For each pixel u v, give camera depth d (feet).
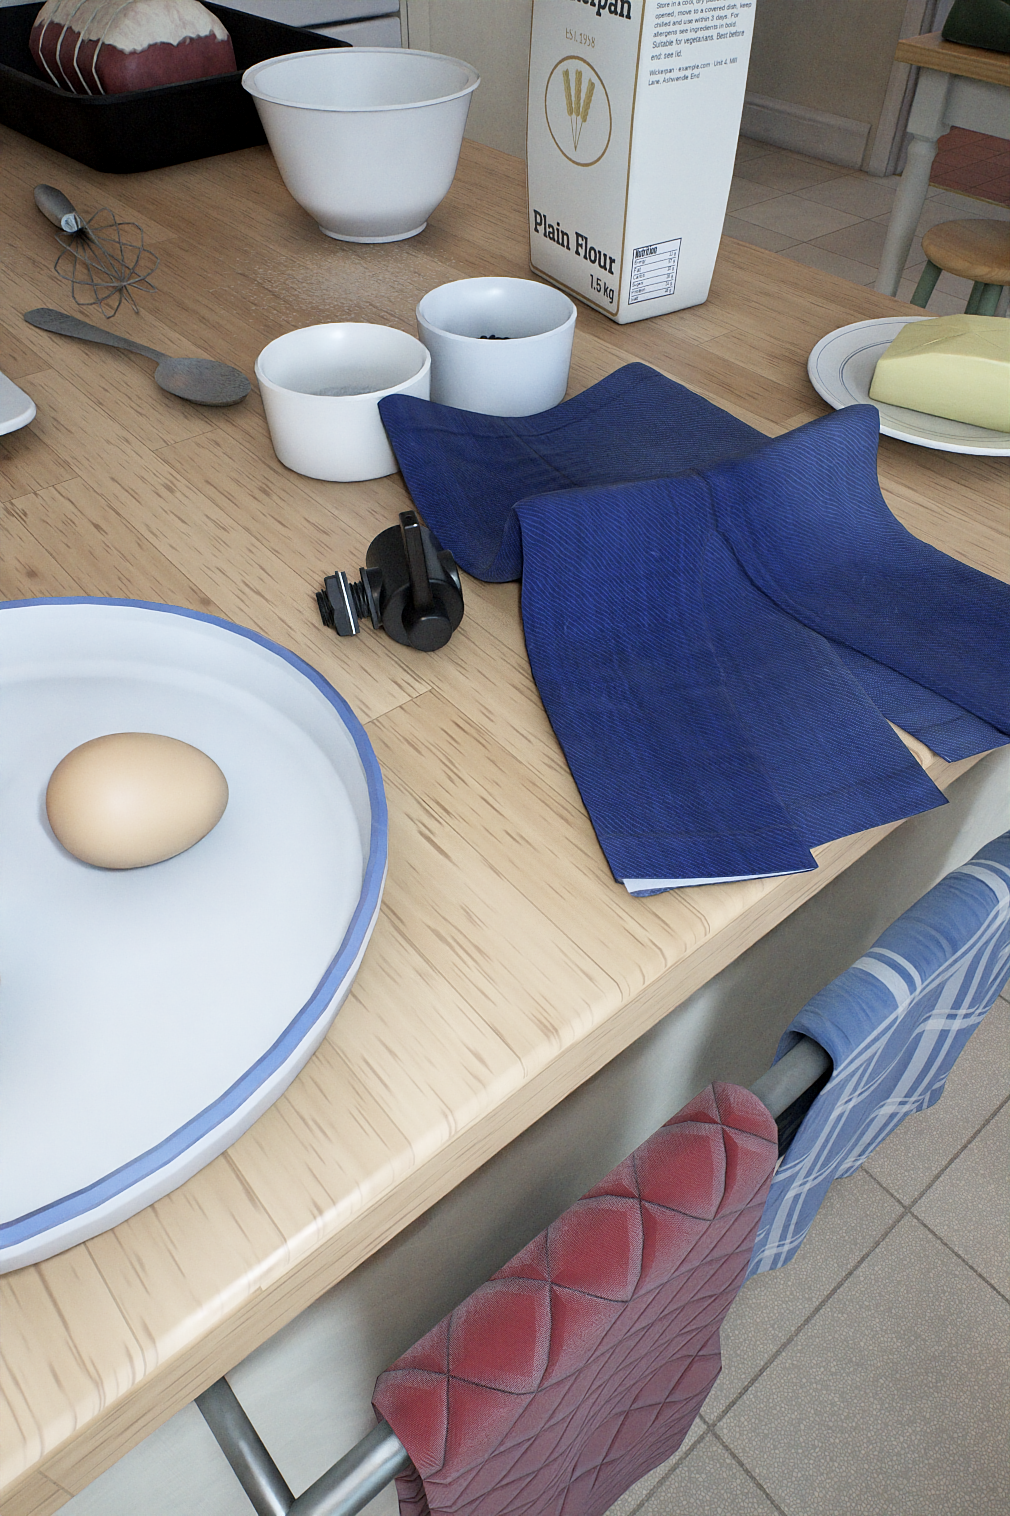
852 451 1.538
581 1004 1.051
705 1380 1.849
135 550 1.598
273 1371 1.360
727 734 1.306
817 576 1.517
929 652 1.424
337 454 1.694
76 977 1.032
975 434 1.845
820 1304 3.639
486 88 8.925
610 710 1.327
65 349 2.083
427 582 1.327
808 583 1.506
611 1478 1.914
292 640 1.450
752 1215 1.450
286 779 1.224
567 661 1.386
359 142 2.252
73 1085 0.952
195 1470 1.376
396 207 2.397
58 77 3.149
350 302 2.261
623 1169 1.318
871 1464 3.310
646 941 1.105
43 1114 0.932
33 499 1.695
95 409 1.910
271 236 2.531
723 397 1.972
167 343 2.108
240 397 1.876
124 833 1.032
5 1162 0.902
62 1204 0.784
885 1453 3.331
